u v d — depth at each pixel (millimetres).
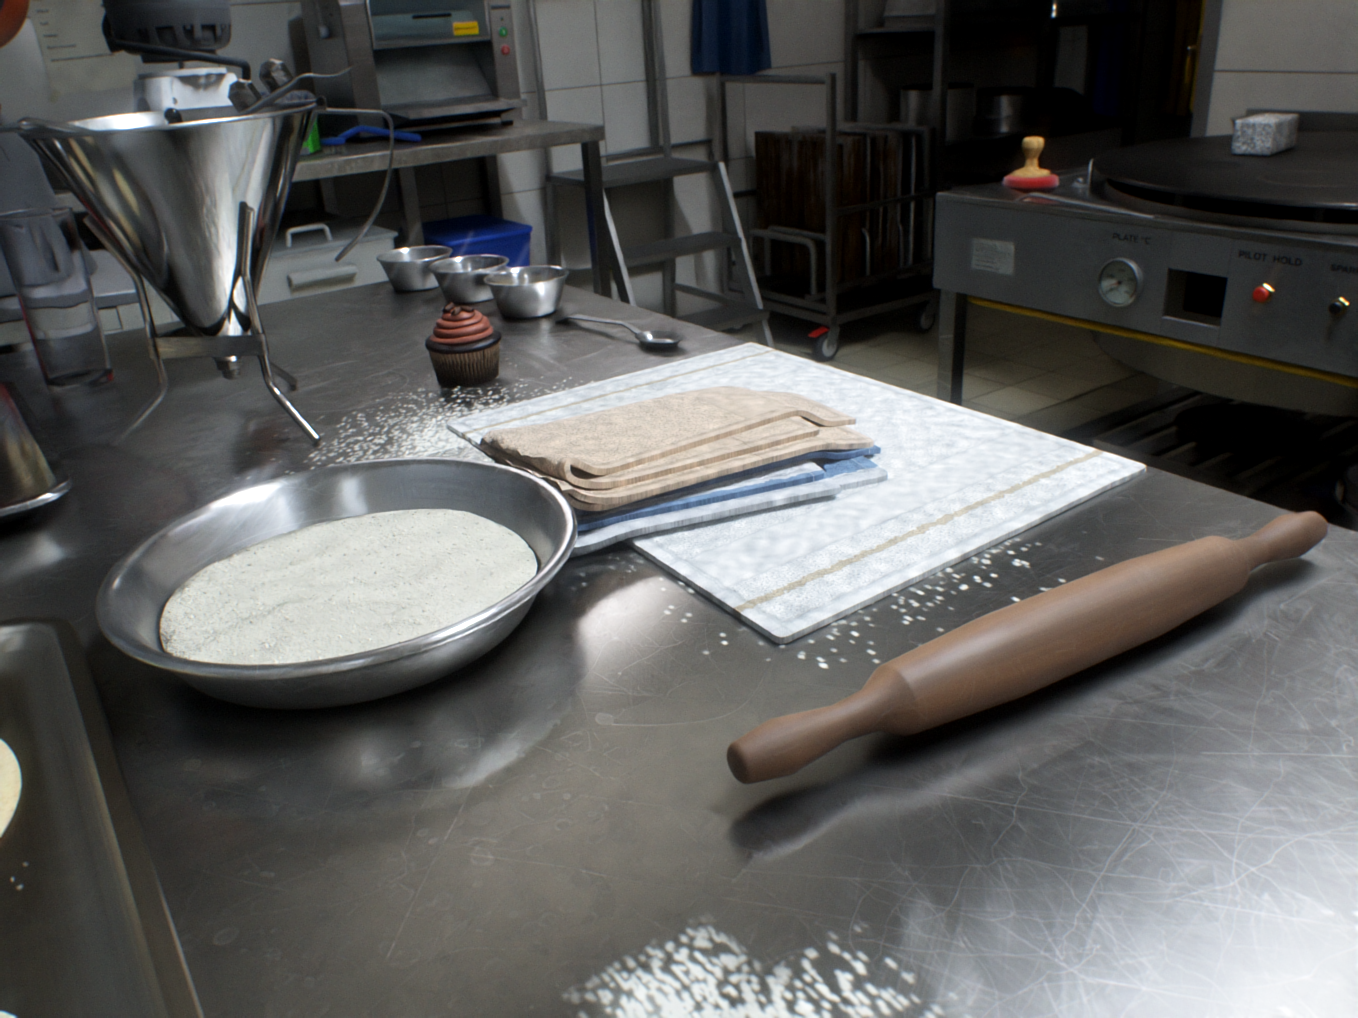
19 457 806
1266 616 517
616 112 3617
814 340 3891
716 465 656
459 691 501
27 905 385
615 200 3720
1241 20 2553
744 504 640
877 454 720
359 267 2604
